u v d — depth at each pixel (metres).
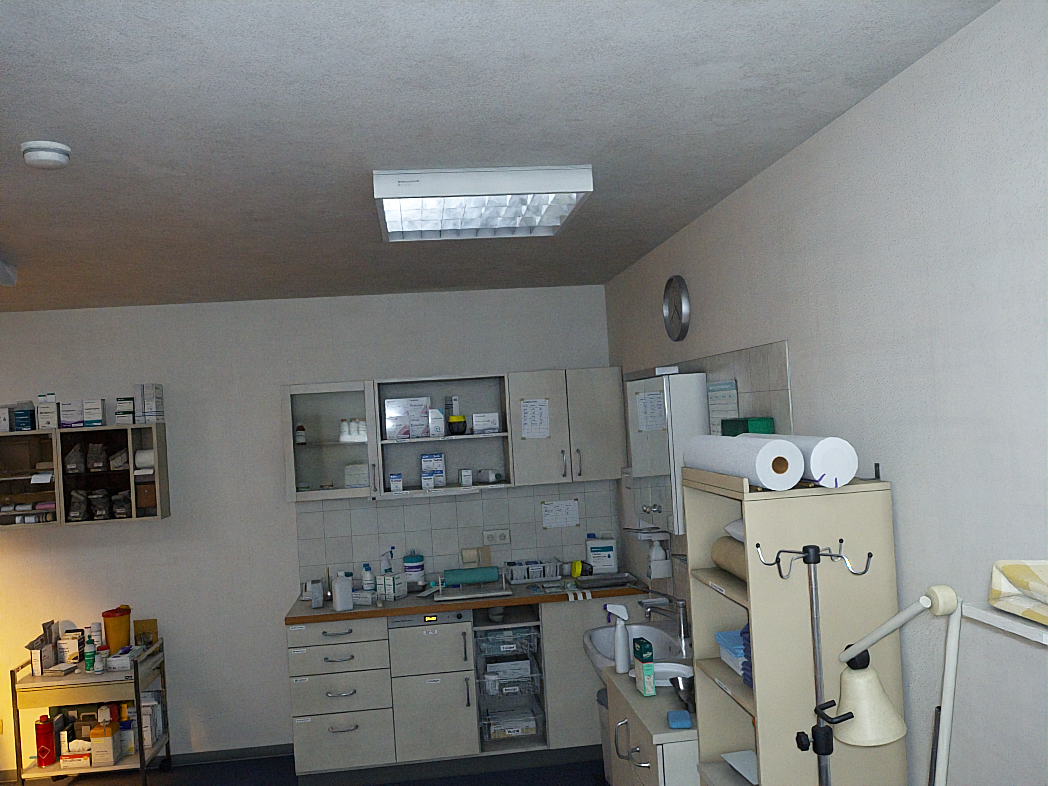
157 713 4.602
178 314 4.751
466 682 4.293
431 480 4.606
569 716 4.381
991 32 1.617
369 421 4.548
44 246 3.127
